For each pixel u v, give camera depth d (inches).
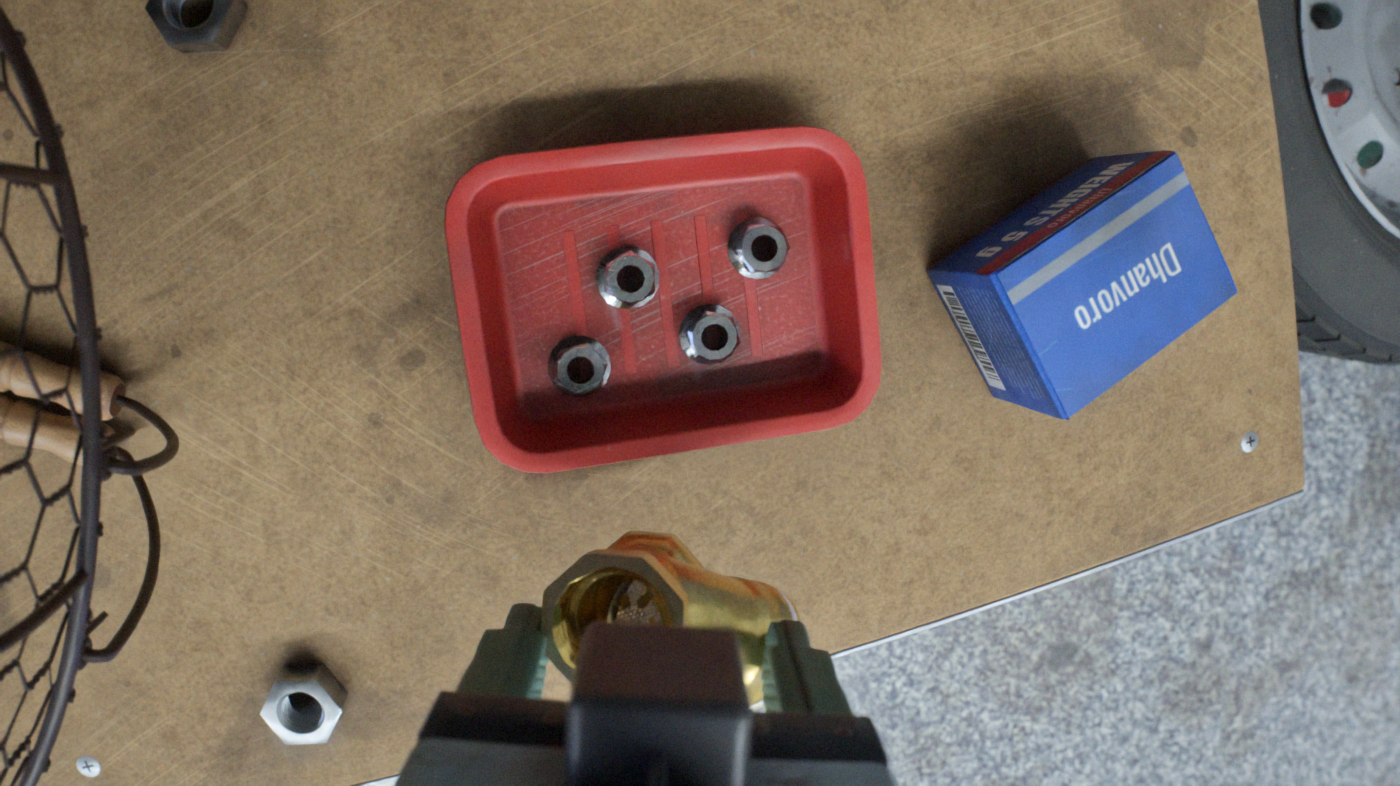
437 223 13.43
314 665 14.13
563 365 13.62
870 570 15.99
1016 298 13.02
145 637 13.53
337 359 13.47
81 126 11.99
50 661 7.86
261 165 12.71
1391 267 24.35
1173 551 59.35
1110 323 13.44
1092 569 17.12
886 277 15.07
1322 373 59.62
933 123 14.76
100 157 12.14
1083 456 16.51
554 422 14.06
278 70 12.51
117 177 12.26
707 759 5.90
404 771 6.08
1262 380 17.13
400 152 13.12
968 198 15.12
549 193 13.40
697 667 6.40
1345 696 66.33
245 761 14.25
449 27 12.93
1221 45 15.64
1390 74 24.63
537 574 14.74
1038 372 13.43
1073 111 15.24
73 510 7.83
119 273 12.51
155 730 13.82
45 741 8.16
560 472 14.52
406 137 13.10
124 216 12.38
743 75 13.98
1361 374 60.51
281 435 13.48
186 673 13.78
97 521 8.01
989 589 16.59
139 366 12.82
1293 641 63.66
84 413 7.76
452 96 13.13
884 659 55.96
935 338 15.45
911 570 16.17
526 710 7.18
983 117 14.92
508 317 13.70
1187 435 16.95
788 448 15.25
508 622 9.90
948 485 16.01
